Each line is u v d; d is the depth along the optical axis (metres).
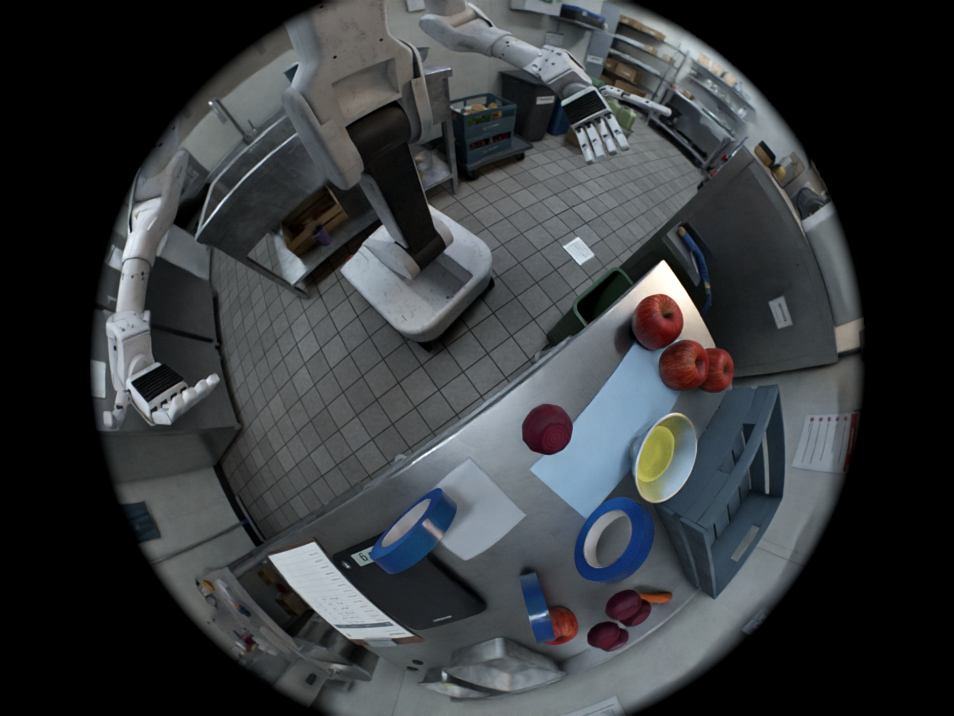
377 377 1.190
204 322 1.015
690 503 0.191
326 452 1.131
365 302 1.246
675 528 0.205
